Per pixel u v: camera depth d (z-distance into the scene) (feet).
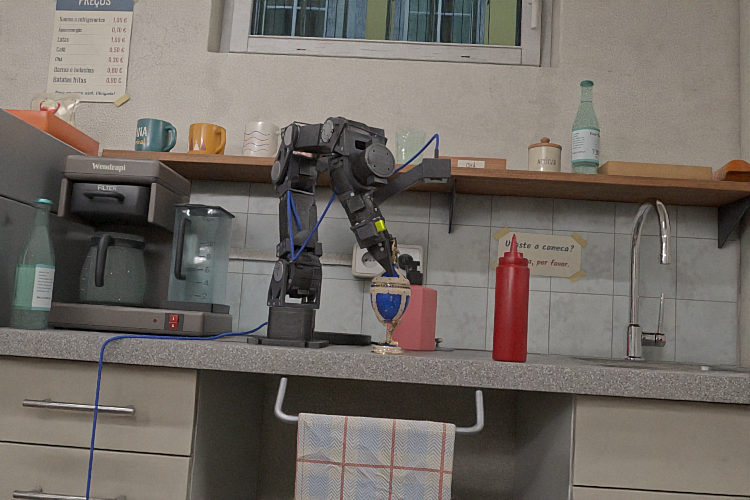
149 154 5.016
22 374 3.689
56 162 4.520
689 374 3.420
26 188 4.183
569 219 5.477
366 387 5.416
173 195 4.619
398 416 5.380
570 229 5.468
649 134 5.559
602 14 5.693
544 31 6.036
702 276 5.382
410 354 3.796
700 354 5.313
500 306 3.639
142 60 5.811
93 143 5.230
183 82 5.773
